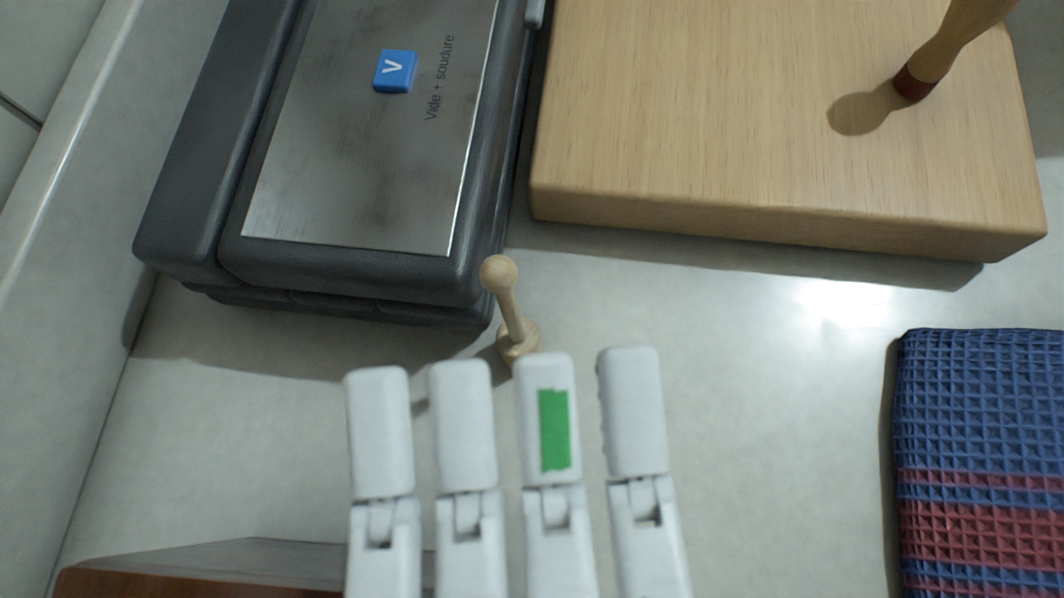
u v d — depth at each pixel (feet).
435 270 0.693
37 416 0.772
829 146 0.849
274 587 0.489
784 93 0.885
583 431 0.856
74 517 0.849
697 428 0.849
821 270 0.922
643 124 0.878
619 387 0.413
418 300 0.750
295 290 0.821
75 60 0.834
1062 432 0.756
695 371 0.878
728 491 0.817
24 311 0.739
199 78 0.823
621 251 0.951
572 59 0.927
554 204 0.892
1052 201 0.943
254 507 0.842
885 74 0.888
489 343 0.909
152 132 0.926
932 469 0.776
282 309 0.893
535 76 1.081
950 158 0.833
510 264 0.565
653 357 0.416
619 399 0.413
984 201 0.807
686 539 0.799
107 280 0.868
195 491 0.854
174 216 0.744
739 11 0.944
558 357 0.418
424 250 0.697
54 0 0.803
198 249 0.728
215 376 0.913
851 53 0.905
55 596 0.494
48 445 0.793
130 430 0.890
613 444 0.414
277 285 0.769
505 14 0.824
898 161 0.835
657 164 0.853
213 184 0.757
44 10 0.790
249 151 0.794
